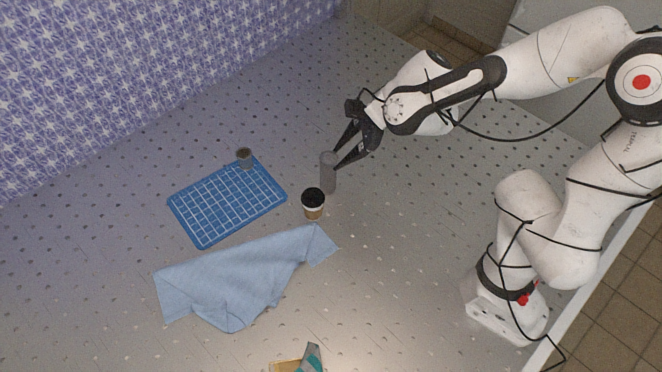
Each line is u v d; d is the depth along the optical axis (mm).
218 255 1151
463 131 1444
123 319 1067
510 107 1512
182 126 1434
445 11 2875
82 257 1159
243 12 1451
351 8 1801
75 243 1182
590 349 1780
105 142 1365
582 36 663
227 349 1030
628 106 608
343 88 1552
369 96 1531
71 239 1189
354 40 1711
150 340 1039
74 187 1288
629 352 1776
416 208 1266
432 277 1144
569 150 1404
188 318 1071
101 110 1286
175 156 1361
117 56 1220
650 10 1488
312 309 1089
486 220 1247
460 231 1225
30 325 1055
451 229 1228
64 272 1134
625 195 686
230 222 1226
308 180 1317
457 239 1210
